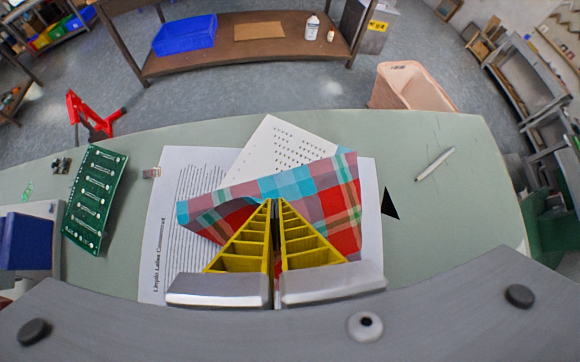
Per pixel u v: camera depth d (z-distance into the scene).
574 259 0.278
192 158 0.231
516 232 0.231
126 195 0.205
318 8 1.945
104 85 1.259
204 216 0.149
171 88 1.266
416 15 2.425
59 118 1.096
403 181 0.246
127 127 1.116
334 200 0.203
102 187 0.184
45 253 0.131
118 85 1.262
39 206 0.160
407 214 0.229
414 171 0.254
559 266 0.314
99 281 0.159
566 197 0.251
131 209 0.199
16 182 0.175
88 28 1.618
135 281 0.169
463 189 0.252
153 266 0.179
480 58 2.090
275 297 0.182
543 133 1.485
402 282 0.196
